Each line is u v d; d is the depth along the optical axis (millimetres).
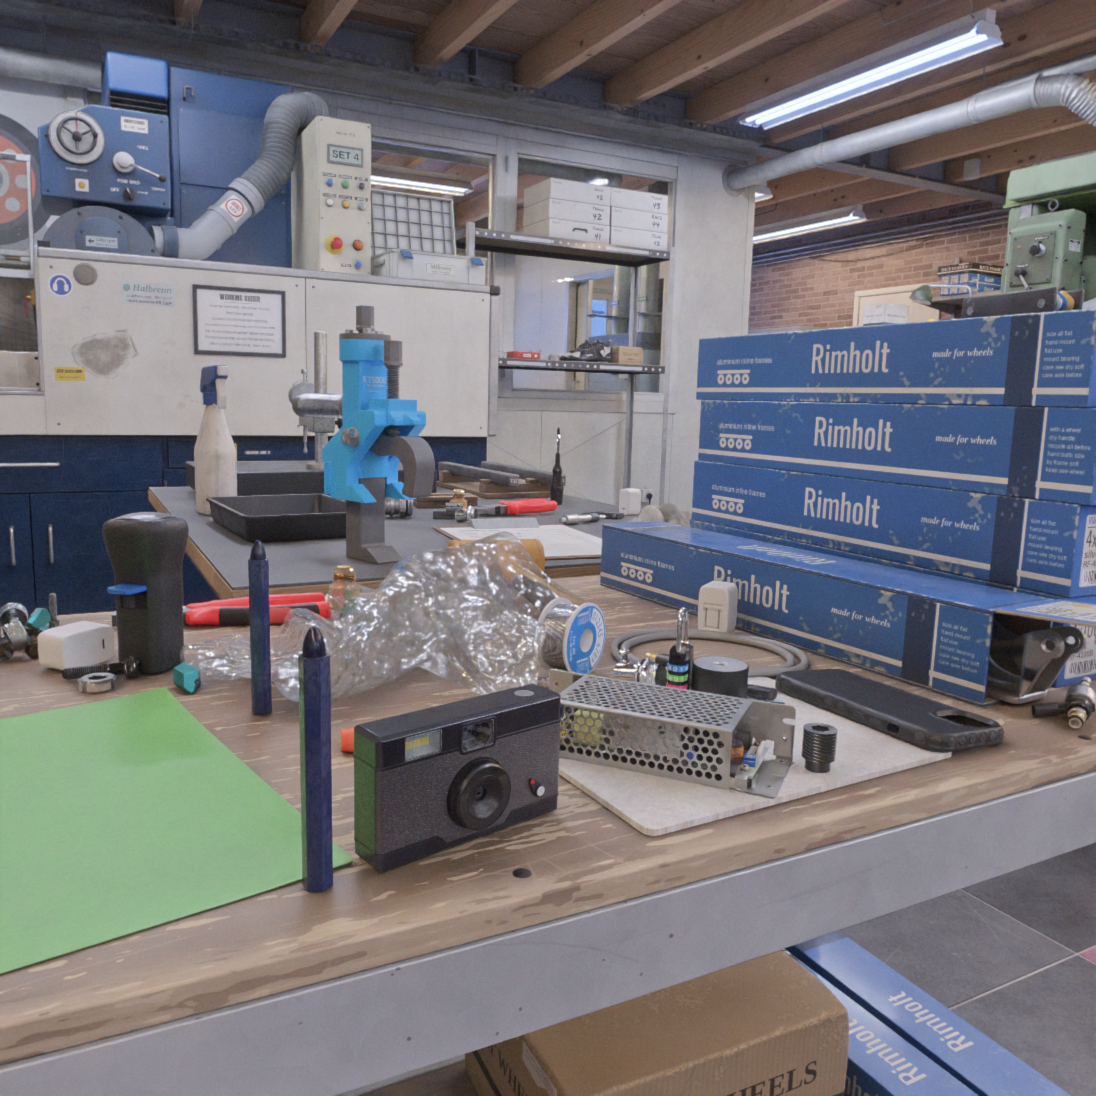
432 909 391
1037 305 788
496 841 453
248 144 3765
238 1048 348
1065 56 4716
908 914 1832
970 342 784
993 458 770
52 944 355
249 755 553
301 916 383
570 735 561
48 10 3844
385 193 3793
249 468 1795
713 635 851
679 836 463
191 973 342
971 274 7042
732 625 874
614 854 443
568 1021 957
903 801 512
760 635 872
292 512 1546
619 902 429
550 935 409
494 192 5339
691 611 957
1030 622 726
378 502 1175
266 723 607
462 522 1551
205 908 384
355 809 427
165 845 437
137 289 3040
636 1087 873
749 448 1047
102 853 427
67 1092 321
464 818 436
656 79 4930
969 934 1765
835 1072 996
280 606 867
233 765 534
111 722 596
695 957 453
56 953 350
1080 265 4340
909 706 631
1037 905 1875
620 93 5249
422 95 5059
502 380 5530
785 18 4042
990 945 1729
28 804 475
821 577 803
